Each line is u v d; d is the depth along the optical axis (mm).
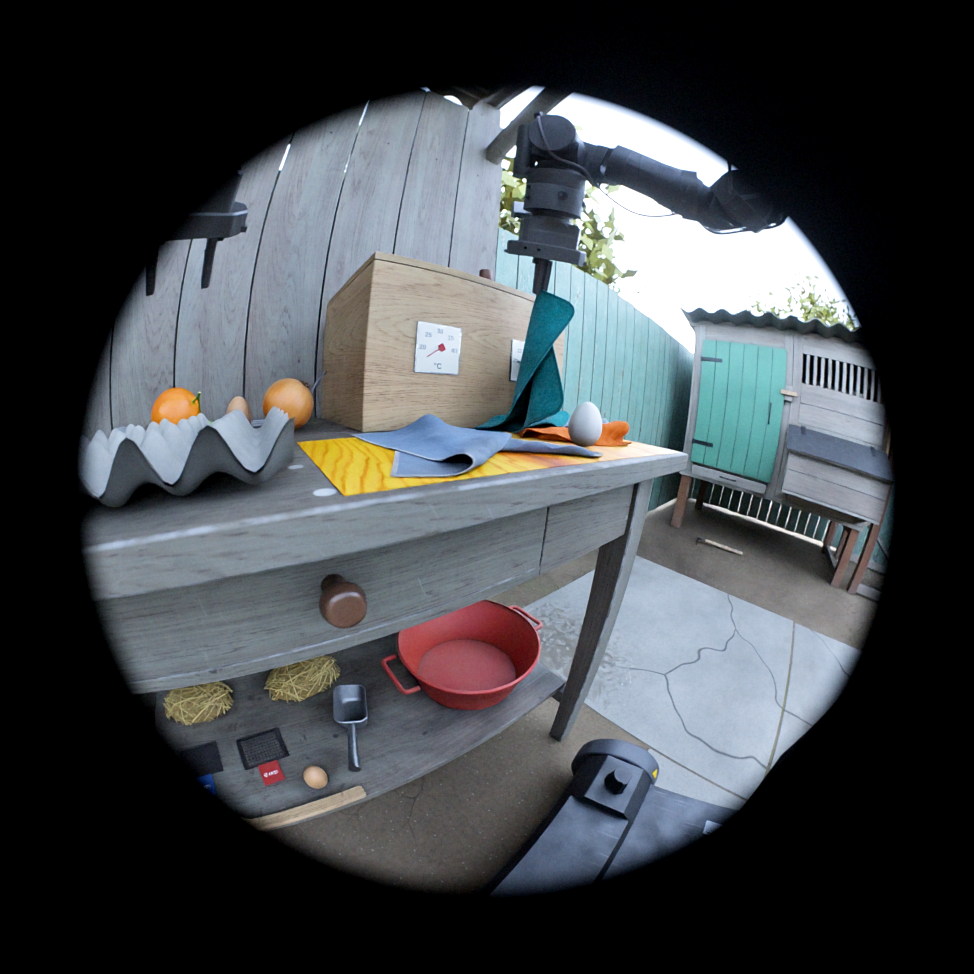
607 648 1027
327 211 493
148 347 356
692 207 247
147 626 115
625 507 459
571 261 387
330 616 171
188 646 136
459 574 277
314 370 622
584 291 1310
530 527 321
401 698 592
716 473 1896
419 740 494
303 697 534
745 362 1577
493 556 298
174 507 118
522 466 253
